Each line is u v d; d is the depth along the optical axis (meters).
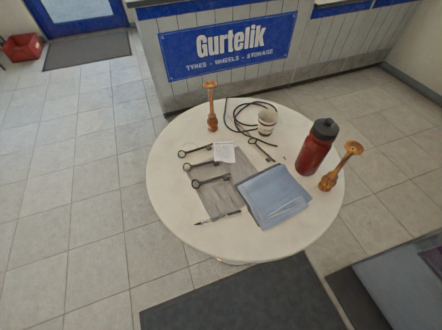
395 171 1.555
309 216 0.592
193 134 0.786
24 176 1.573
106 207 1.415
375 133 1.786
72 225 1.343
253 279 1.146
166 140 0.770
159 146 0.753
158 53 1.453
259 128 0.750
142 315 1.057
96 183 1.529
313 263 1.193
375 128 1.821
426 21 1.900
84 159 1.662
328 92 2.130
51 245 1.270
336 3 1.587
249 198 0.596
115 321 1.046
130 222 1.352
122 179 1.546
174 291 1.121
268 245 0.547
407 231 1.292
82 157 1.674
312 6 1.570
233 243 0.552
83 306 1.085
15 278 1.166
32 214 1.391
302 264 1.187
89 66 2.498
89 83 2.287
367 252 1.223
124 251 1.246
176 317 1.049
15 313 1.070
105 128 1.866
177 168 0.696
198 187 0.643
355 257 1.208
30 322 1.048
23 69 2.480
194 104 1.893
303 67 1.997
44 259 1.223
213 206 0.613
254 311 1.060
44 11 2.704
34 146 1.751
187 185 0.657
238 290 1.116
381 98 2.064
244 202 0.619
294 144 0.750
